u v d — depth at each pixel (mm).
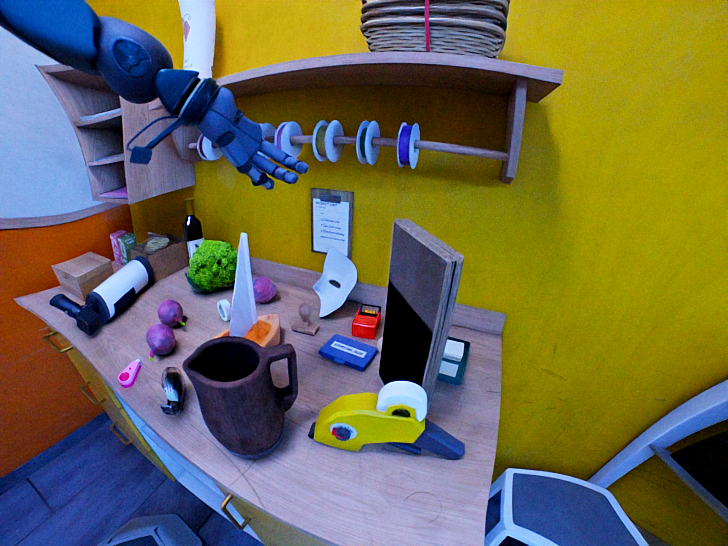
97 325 600
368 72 486
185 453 375
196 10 563
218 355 407
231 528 847
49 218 858
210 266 790
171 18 742
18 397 892
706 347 518
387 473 391
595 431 706
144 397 462
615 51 405
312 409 507
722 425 572
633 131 433
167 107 248
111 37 195
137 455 1047
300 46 644
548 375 718
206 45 619
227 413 338
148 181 771
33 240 836
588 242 560
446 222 691
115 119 669
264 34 658
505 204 619
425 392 418
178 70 235
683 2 377
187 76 243
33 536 846
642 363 580
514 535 587
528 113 518
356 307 830
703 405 543
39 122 808
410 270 422
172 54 797
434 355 388
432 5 350
